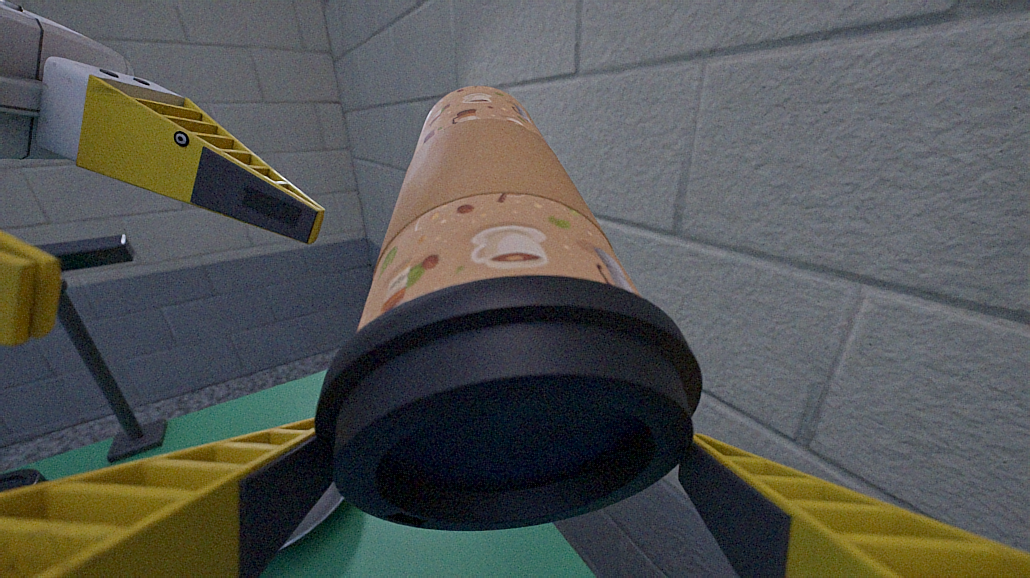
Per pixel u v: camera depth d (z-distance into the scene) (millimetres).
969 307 304
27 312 53
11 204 1376
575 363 58
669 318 73
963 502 333
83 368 1634
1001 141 270
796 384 424
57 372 1594
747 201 419
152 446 578
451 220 85
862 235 345
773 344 434
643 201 532
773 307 424
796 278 398
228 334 1886
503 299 59
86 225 1495
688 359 73
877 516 60
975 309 302
